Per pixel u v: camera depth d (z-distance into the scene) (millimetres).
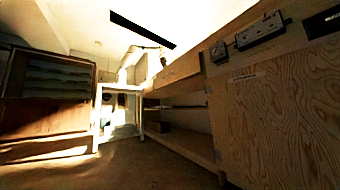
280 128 284
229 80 406
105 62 2267
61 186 453
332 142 219
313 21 233
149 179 478
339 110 214
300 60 261
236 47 402
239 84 376
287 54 280
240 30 396
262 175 310
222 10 1254
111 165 611
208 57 513
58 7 1148
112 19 1273
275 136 291
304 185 246
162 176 496
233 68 410
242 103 365
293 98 267
